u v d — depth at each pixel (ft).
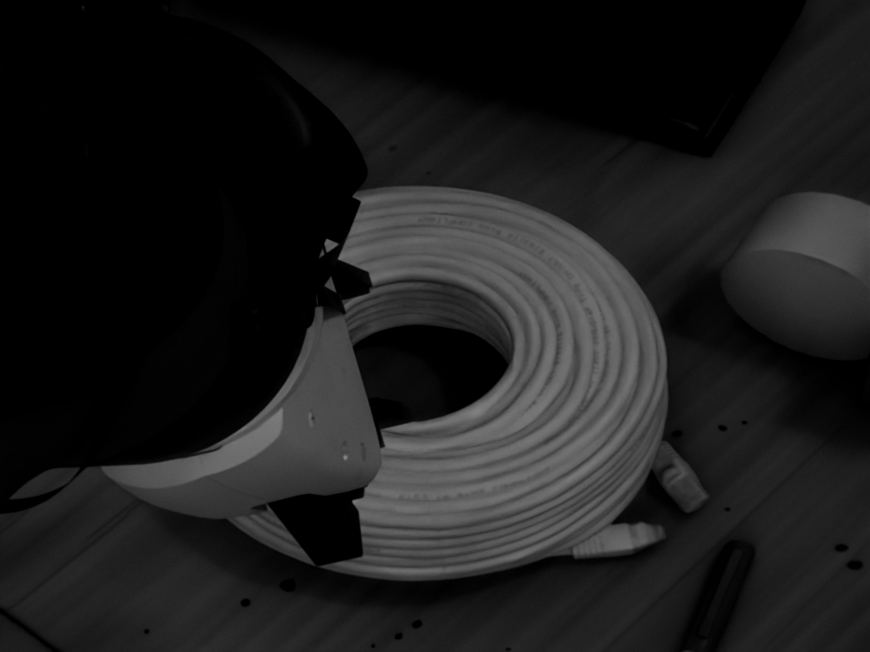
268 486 1.777
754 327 2.813
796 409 2.785
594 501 2.574
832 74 3.128
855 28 3.182
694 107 3.007
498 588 2.632
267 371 1.558
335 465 1.814
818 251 2.638
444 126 3.070
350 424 1.865
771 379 2.812
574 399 2.571
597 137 3.057
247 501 1.821
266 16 3.181
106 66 1.498
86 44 1.505
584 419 2.560
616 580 2.638
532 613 2.612
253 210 1.470
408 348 2.844
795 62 3.142
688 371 2.820
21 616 2.612
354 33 3.126
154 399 1.369
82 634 2.596
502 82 3.078
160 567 2.651
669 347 2.843
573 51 2.954
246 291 1.451
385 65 3.140
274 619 2.608
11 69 1.140
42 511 2.698
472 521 2.486
